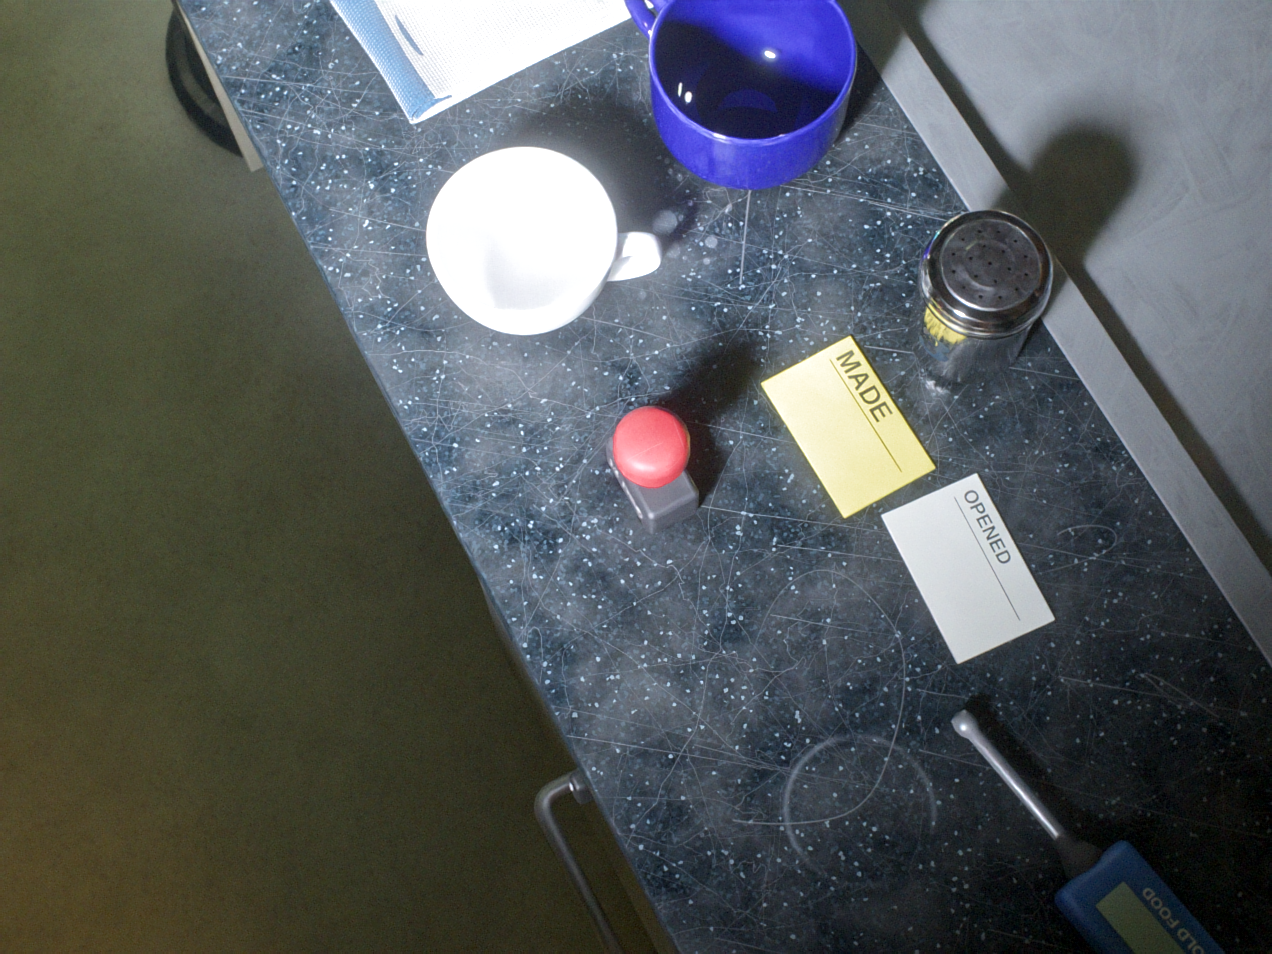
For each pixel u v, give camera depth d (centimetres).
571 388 100.9
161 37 212.8
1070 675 95.1
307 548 192.3
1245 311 102.9
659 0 101.1
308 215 104.6
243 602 190.6
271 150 106.0
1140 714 94.4
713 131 96.9
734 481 98.9
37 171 207.4
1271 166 105.8
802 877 92.1
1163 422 99.3
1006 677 95.2
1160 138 106.5
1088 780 93.4
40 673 188.5
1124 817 92.7
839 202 104.2
